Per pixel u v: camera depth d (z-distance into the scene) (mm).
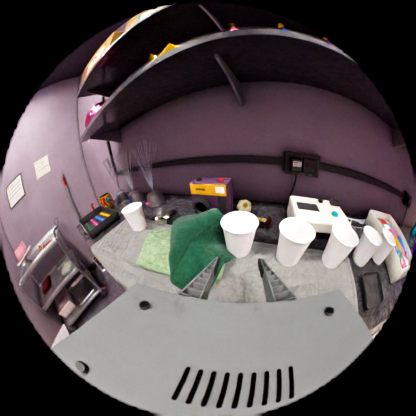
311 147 297
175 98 376
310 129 268
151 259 247
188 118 417
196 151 483
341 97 129
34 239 423
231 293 203
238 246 246
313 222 239
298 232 236
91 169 1012
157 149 550
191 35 152
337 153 253
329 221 221
